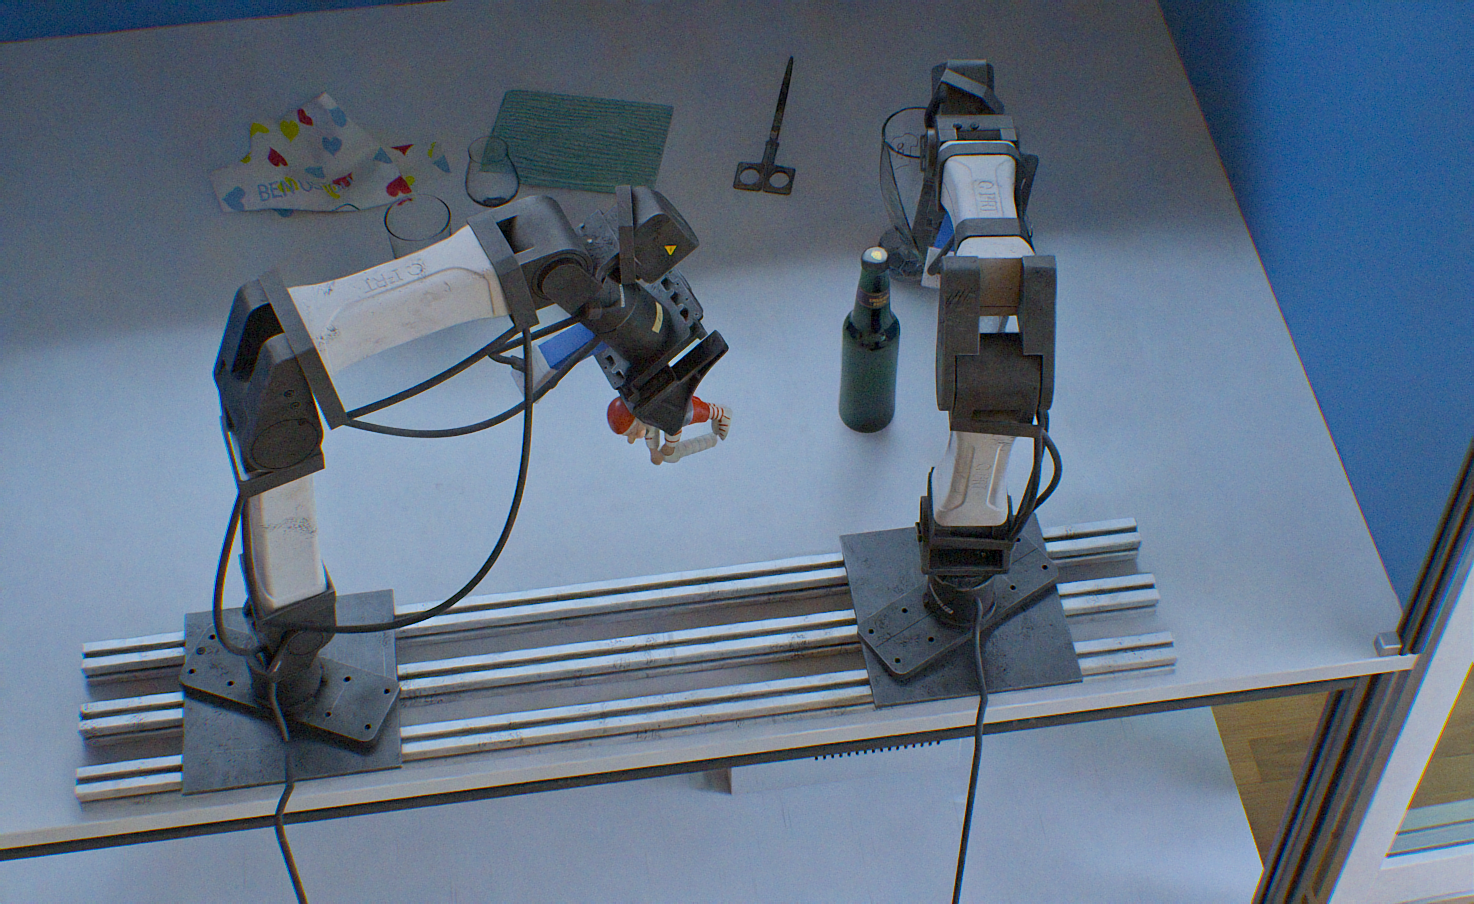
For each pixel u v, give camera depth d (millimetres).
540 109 2556
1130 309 2371
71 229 2452
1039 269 1727
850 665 2084
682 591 2101
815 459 2242
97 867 2626
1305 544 2172
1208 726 2745
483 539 2179
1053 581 2094
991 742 2731
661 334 1859
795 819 2664
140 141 2541
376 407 1730
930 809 2672
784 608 2126
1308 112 2221
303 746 1987
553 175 2487
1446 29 1874
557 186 2483
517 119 2544
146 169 2512
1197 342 2341
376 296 1699
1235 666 2082
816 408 2284
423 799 2051
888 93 2589
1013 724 2101
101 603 2132
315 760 1978
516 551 2170
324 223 2456
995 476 1882
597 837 2649
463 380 2310
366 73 2614
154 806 1991
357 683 2018
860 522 2191
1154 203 2472
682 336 1859
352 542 2177
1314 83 2196
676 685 2071
